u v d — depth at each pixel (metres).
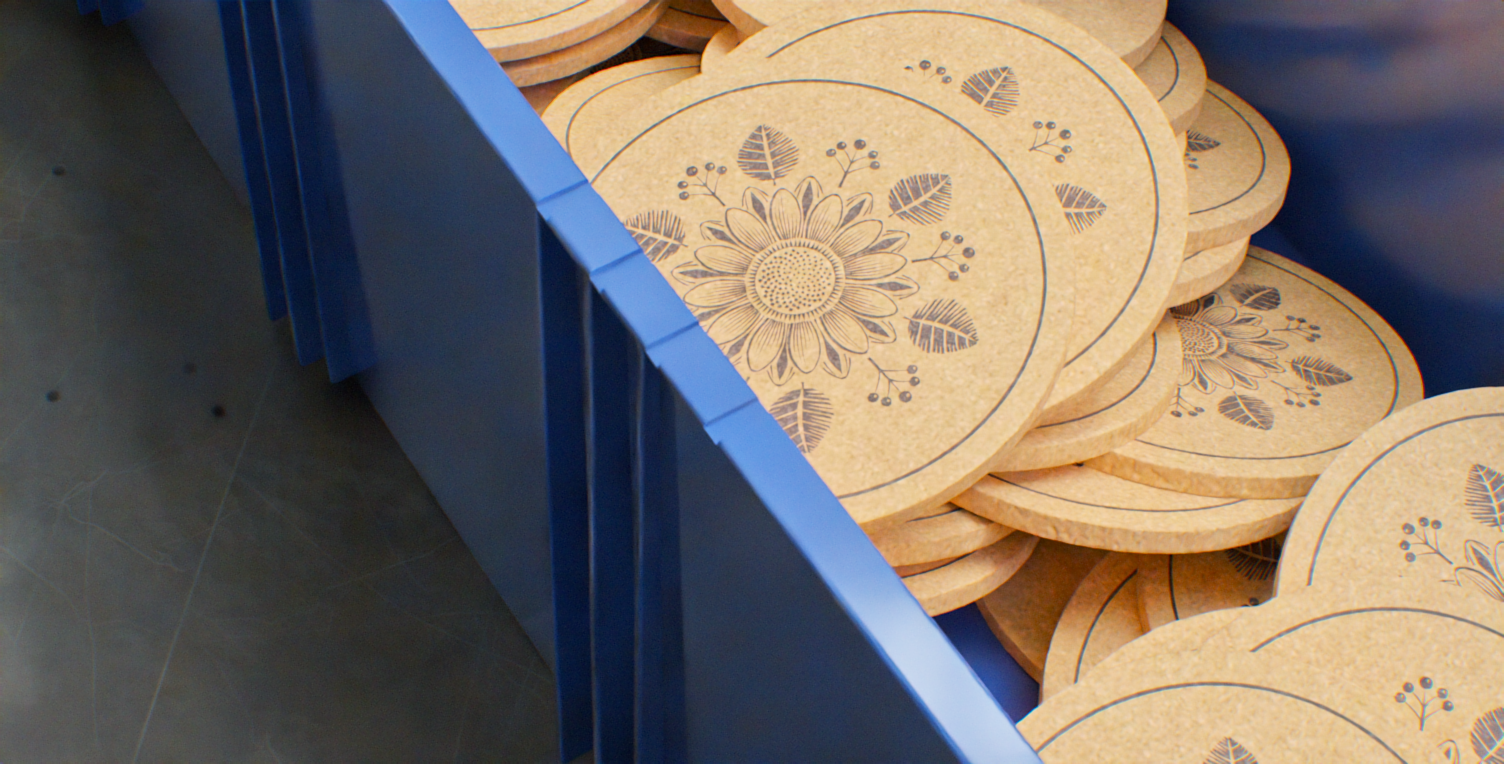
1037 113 0.453
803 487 0.298
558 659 0.421
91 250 0.522
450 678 0.467
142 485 0.488
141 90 0.550
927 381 0.420
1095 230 0.438
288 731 0.458
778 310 0.430
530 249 0.355
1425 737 0.398
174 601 0.473
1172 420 0.454
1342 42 0.488
